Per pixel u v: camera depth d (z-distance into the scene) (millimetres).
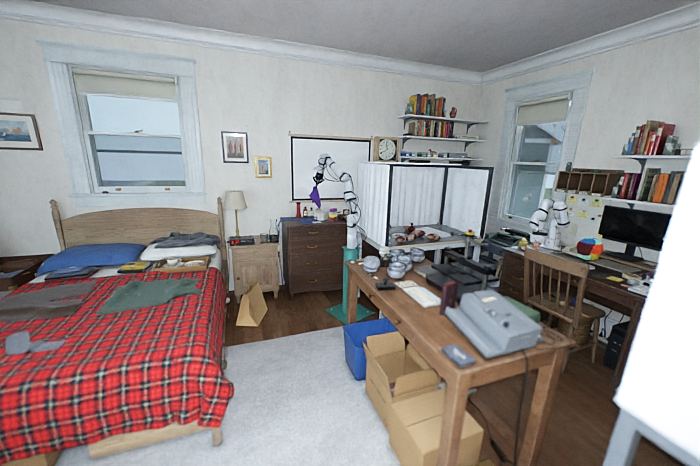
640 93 2470
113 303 1945
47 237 2809
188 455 1586
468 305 1361
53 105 2597
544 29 2554
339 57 3282
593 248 2361
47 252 2837
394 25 2565
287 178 3447
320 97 3354
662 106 2348
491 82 3855
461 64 3551
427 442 1412
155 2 2295
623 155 2409
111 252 2601
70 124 2654
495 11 2274
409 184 3357
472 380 1196
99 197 2858
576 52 2877
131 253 2684
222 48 2907
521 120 3517
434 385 1767
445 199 3537
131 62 2693
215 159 3139
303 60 3187
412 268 2162
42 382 1316
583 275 2048
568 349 2259
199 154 3059
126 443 1593
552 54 3058
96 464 1526
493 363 1172
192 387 1505
